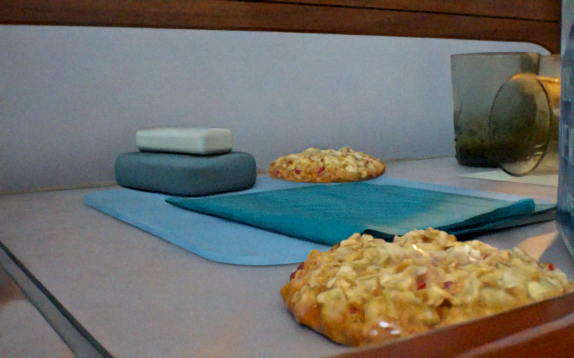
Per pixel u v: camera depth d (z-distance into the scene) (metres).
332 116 0.637
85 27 0.513
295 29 0.606
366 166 0.506
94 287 0.248
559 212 0.315
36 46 0.496
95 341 0.195
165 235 0.325
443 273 0.196
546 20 0.799
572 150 0.275
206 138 0.439
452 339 0.089
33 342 0.192
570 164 0.281
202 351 0.184
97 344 0.194
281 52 0.602
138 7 0.547
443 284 0.190
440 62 0.699
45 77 0.501
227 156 0.449
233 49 0.578
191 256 0.294
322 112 0.631
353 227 0.277
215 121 0.576
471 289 0.179
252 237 0.311
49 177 0.510
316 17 0.634
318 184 0.487
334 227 0.282
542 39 0.798
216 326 0.204
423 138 0.697
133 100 0.538
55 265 0.281
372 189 0.424
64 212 0.412
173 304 0.227
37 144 0.503
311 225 0.293
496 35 0.757
